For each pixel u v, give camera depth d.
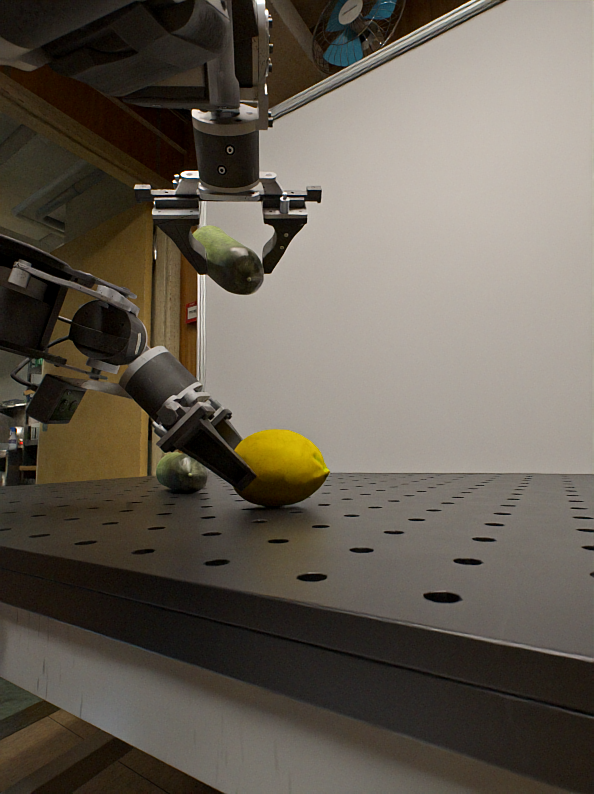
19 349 0.352
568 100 0.803
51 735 1.197
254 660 0.147
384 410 0.930
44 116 1.460
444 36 0.948
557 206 0.794
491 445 0.811
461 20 0.926
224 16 0.200
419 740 0.116
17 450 4.430
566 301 0.770
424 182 0.937
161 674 0.182
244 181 0.371
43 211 2.500
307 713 0.145
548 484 0.549
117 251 2.024
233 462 0.352
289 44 1.357
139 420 1.800
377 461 0.927
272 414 1.087
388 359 0.938
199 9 0.176
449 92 0.928
